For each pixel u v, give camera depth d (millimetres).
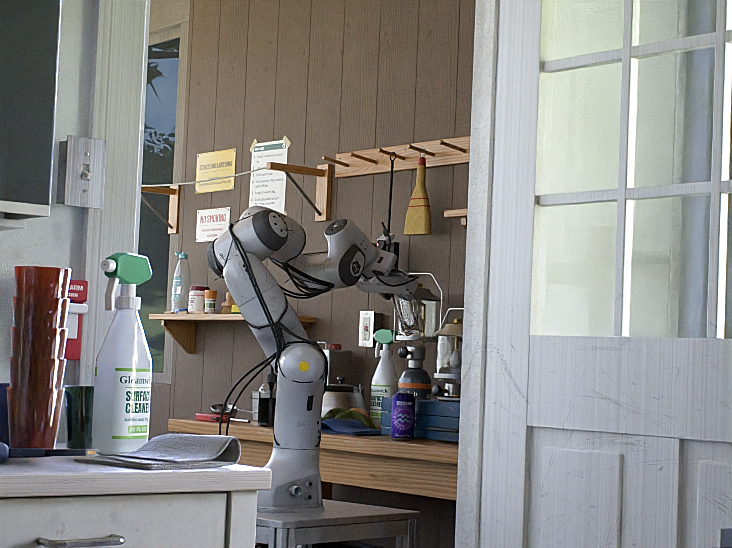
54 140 2412
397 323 4607
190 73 5663
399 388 4330
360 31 4857
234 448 2030
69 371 2421
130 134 2483
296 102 5108
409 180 4610
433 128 4539
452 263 4429
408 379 4306
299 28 5125
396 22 4715
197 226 5542
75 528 1839
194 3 5672
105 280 2448
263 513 3317
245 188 5315
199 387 5457
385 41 4752
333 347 4663
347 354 4670
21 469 1836
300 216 5043
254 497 2005
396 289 3987
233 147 5394
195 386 5479
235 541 1984
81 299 2390
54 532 1821
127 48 2483
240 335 5274
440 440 3688
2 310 2348
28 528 1799
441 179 4494
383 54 4755
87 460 1988
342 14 4939
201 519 1956
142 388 2175
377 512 3446
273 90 5221
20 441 2364
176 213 5661
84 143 2396
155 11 5927
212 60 5545
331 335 4863
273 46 5240
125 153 2476
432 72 4562
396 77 4696
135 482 1872
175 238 5690
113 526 1873
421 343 4512
